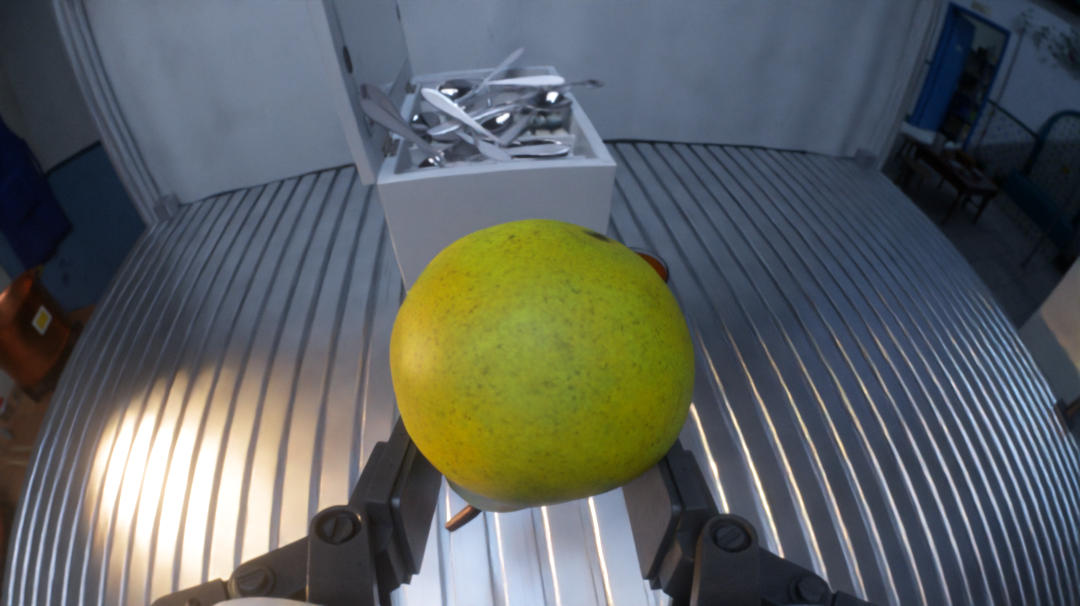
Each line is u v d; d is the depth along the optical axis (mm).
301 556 66
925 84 3509
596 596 253
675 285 454
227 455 315
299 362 395
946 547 222
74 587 186
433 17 492
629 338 68
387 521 76
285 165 622
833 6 474
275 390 365
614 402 65
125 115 457
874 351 385
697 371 379
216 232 547
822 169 678
